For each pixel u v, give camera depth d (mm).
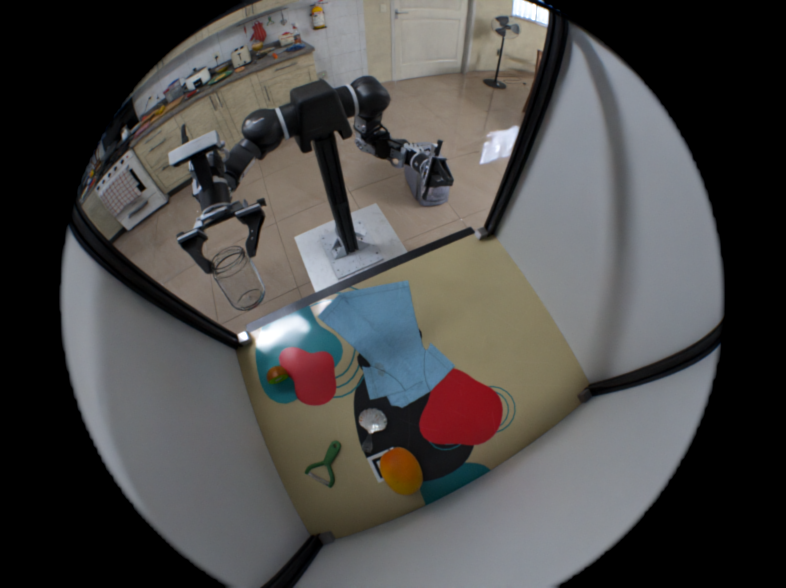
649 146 257
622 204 378
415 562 297
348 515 540
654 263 353
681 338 317
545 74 349
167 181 1979
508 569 184
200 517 248
